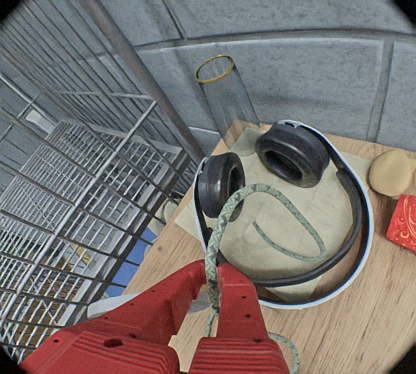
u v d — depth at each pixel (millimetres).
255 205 313
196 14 269
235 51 293
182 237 336
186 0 257
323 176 296
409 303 191
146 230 1319
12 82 1217
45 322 1477
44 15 316
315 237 178
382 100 240
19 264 867
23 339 1477
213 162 269
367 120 273
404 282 203
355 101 260
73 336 54
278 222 288
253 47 273
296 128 246
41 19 450
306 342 214
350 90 251
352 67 226
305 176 254
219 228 107
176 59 366
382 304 202
